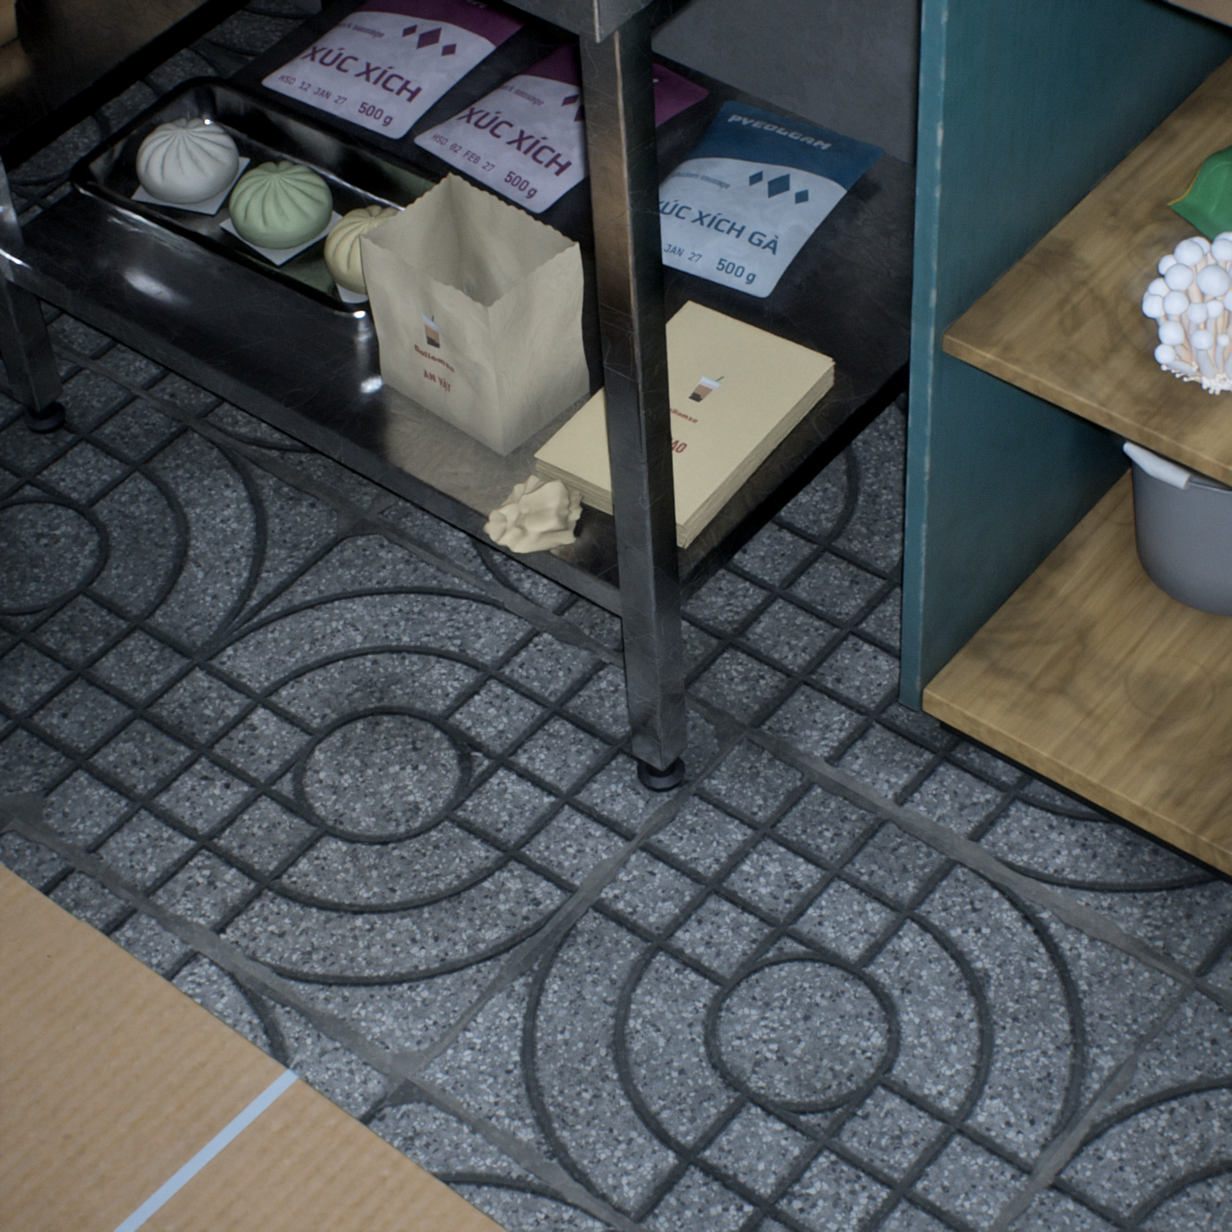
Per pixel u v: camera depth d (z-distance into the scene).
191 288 2.357
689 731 2.275
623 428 1.955
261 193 2.359
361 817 2.231
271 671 2.338
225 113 2.485
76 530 2.457
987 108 1.831
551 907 2.164
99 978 2.012
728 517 2.154
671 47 2.617
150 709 2.316
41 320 2.462
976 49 1.782
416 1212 1.874
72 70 2.563
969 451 2.053
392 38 2.518
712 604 2.366
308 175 2.377
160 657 2.354
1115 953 2.113
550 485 2.123
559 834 2.211
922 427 1.983
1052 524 2.250
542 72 2.482
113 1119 1.933
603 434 2.182
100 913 2.180
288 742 2.286
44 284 2.383
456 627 2.362
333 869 2.198
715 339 2.248
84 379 2.585
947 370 1.960
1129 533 2.282
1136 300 1.939
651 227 1.835
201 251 2.364
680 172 2.385
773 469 2.186
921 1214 1.974
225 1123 1.927
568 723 2.286
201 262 2.379
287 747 2.283
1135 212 2.001
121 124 2.833
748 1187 1.994
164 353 2.325
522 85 2.469
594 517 2.160
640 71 1.743
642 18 1.720
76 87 2.546
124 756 2.284
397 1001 2.113
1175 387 1.880
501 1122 2.039
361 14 2.550
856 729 2.269
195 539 2.443
